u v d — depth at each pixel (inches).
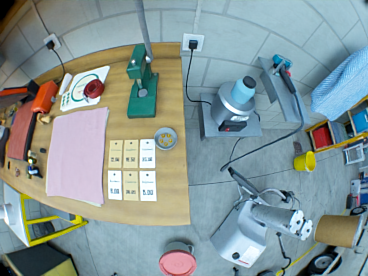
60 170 11.27
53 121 13.08
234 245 29.49
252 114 31.01
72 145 12.69
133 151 13.83
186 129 53.65
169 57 18.88
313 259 34.62
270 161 54.44
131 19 11.23
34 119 11.59
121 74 16.94
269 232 43.74
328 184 56.09
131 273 31.19
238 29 13.98
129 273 30.99
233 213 42.40
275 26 11.80
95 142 13.37
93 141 13.36
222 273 35.75
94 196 11.47
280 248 40.85
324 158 61.89
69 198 10.67
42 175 10.34
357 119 25.80
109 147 13.58
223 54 19.38
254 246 29.36
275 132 59.88
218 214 44.87
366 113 18.85
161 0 9.32
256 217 33.70
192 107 37.86
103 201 11.53
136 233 38.54
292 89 15.69
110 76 16.64
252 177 51.02
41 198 9.17
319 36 9.61
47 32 5.70
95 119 14.16
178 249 31.79
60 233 18.50
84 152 12.78
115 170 12.93
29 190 8.62
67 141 12.66
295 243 41.73
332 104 19.78
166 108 15.99
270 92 21.54
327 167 60.18
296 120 15.11
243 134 28.83
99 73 16.60
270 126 56.62
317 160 59.95
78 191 11.12
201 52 19.02
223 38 16.00
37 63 9.35
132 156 13.65
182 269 28.74
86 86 14.38
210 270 36.13
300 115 15.04
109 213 11.31
